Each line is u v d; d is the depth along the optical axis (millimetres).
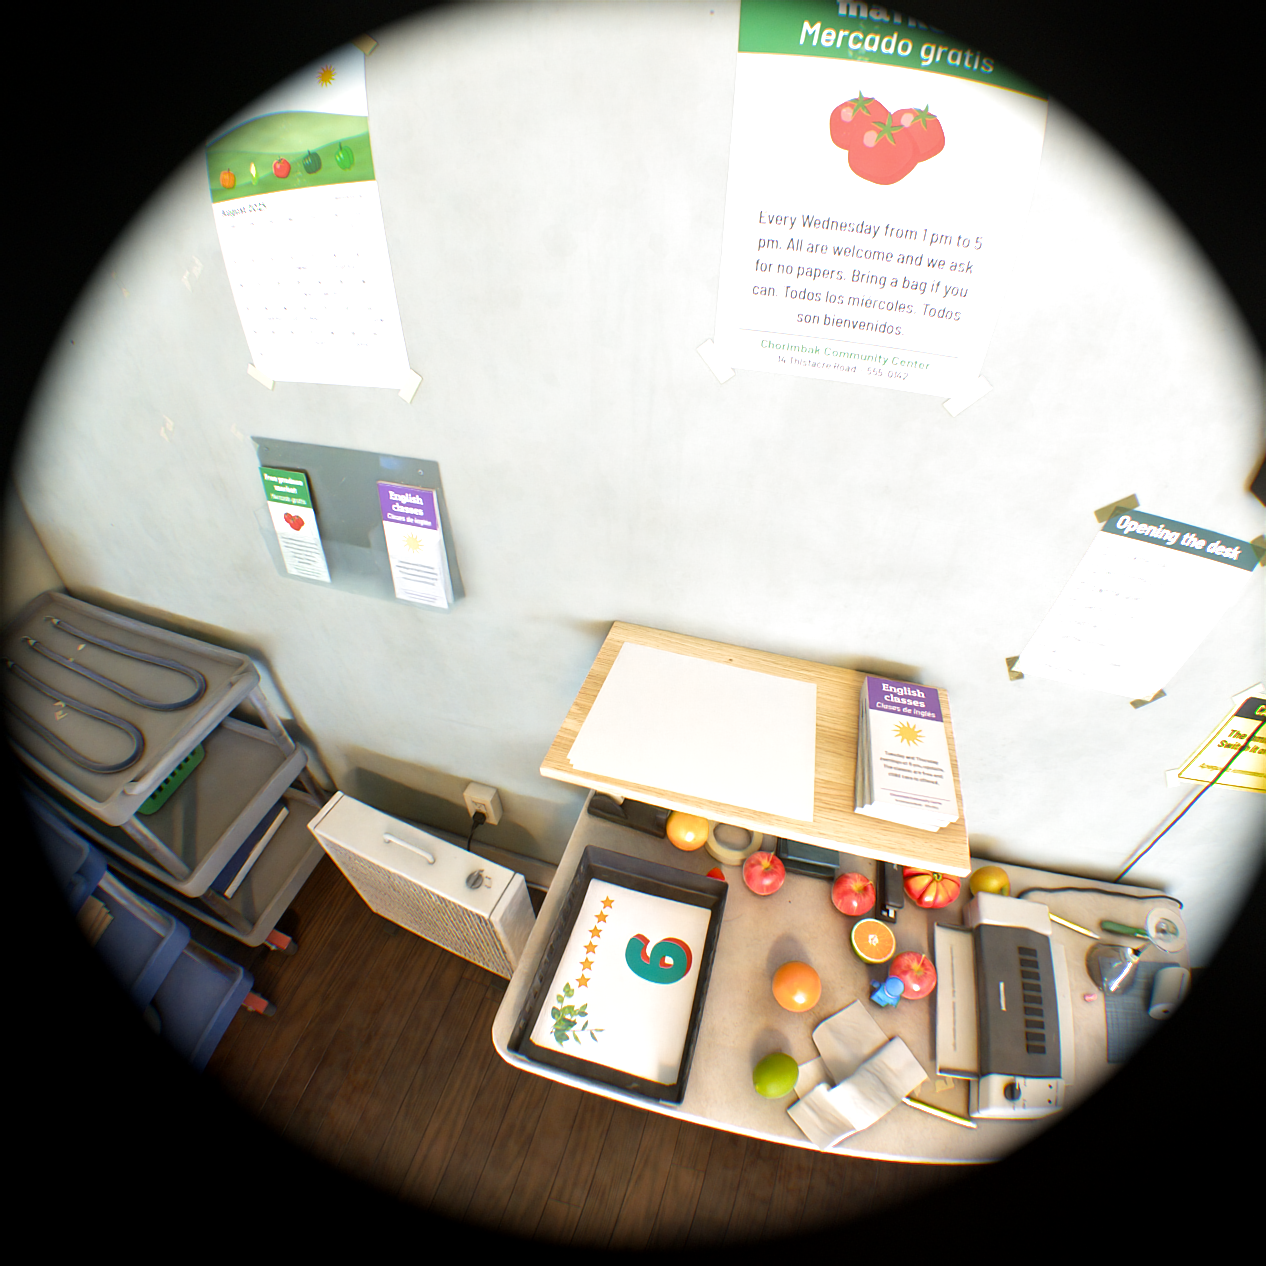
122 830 1195
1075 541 644
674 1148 1193
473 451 789
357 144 559
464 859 1212
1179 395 512
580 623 951
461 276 636
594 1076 762
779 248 540
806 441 660
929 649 801
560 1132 1208
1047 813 953
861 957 882
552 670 1049
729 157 500
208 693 1155
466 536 894
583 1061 777
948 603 746
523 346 674
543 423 734
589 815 1104
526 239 593
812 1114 724
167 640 1260
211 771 1354
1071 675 761
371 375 750
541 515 829
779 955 914
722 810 667
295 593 1113
